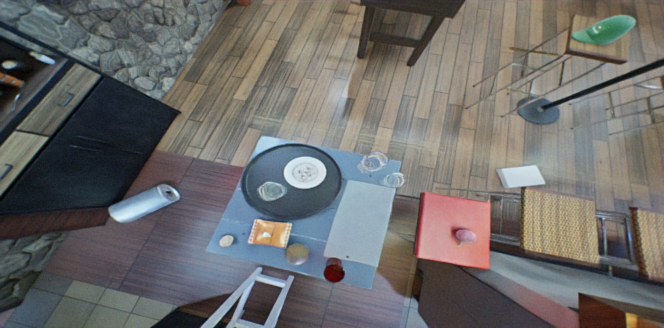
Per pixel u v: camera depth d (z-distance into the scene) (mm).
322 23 2034
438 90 1781
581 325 504
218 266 1352
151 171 1559
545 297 610
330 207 623
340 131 1660
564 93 1767
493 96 1760
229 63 1881
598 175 1538
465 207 800
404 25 2022
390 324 1249
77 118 1091
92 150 1201
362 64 1872
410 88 1788
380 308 1275
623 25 904
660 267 737
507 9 2087
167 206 1476
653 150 1599
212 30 2009
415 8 1233
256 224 587
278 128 1670
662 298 917
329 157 658
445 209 798
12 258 1191
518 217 1444
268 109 1726
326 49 1929
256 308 1277
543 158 1581
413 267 1346
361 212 615
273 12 2084
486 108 1723
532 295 645
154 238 1408
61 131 1047
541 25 2016
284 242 573
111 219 1449
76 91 1053
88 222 1333
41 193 1050
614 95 1759
